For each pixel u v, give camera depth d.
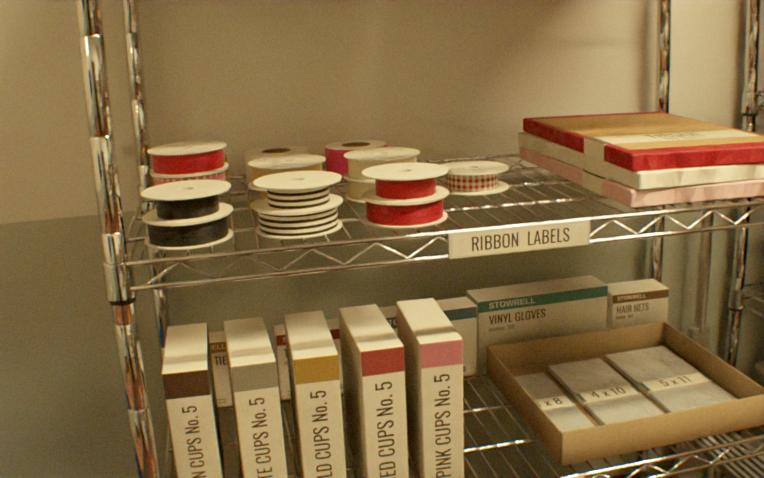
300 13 1.242
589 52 1.362
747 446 1.385
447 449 0.979
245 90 1.254
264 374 0.902
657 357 1.306
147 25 1.195
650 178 0.935
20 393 1.296
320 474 0.950
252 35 1.235
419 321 1.003
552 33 1.339
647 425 1.039
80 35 0.747
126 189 1.252
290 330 0.989
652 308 1.375
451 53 1.311
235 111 1.259
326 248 1.350
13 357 1.278
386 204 0.892
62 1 1.157
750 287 1.501
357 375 0.957
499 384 1.243
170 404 0.886
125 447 1.362
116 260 0.806
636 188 0.942
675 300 1.530
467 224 1.394
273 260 1.335
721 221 1.508
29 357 1.285
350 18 1.261
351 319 1.018
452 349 0.944
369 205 0.919
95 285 1.280
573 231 0.908
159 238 0.854
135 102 1.171
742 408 1.070
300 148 1.191
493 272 1.428
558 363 1.324
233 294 1.335
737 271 1.488
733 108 1.452
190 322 1.331
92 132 0.770
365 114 1.306
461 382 0.958
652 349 1.338
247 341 0.959
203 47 1.223
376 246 1.368
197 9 1.206
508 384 1.200
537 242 0.901
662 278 1.511
